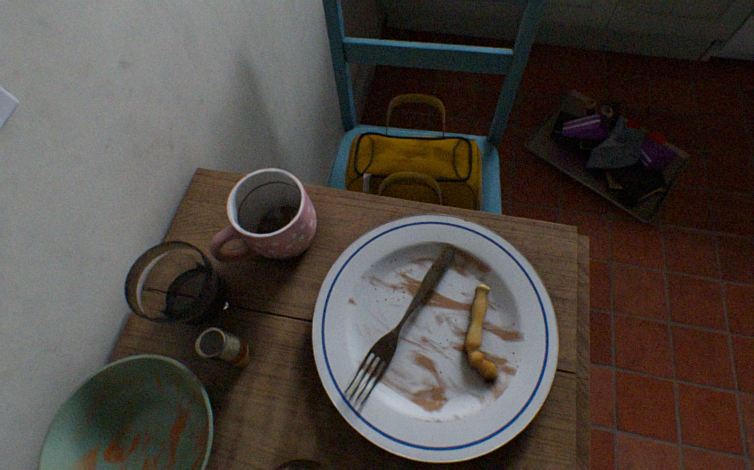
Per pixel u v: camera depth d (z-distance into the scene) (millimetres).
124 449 414
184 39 522
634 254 1269
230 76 640
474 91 1567
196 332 474
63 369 422
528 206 1354
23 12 328
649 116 1486
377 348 439
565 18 1463
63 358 420
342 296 464
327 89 1131
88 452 398
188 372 391
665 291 1218
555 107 1465
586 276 506
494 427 401
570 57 1619
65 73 372
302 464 406
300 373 450
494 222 517
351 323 456
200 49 557
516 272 467
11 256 351
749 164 1385
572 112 1483
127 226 477
